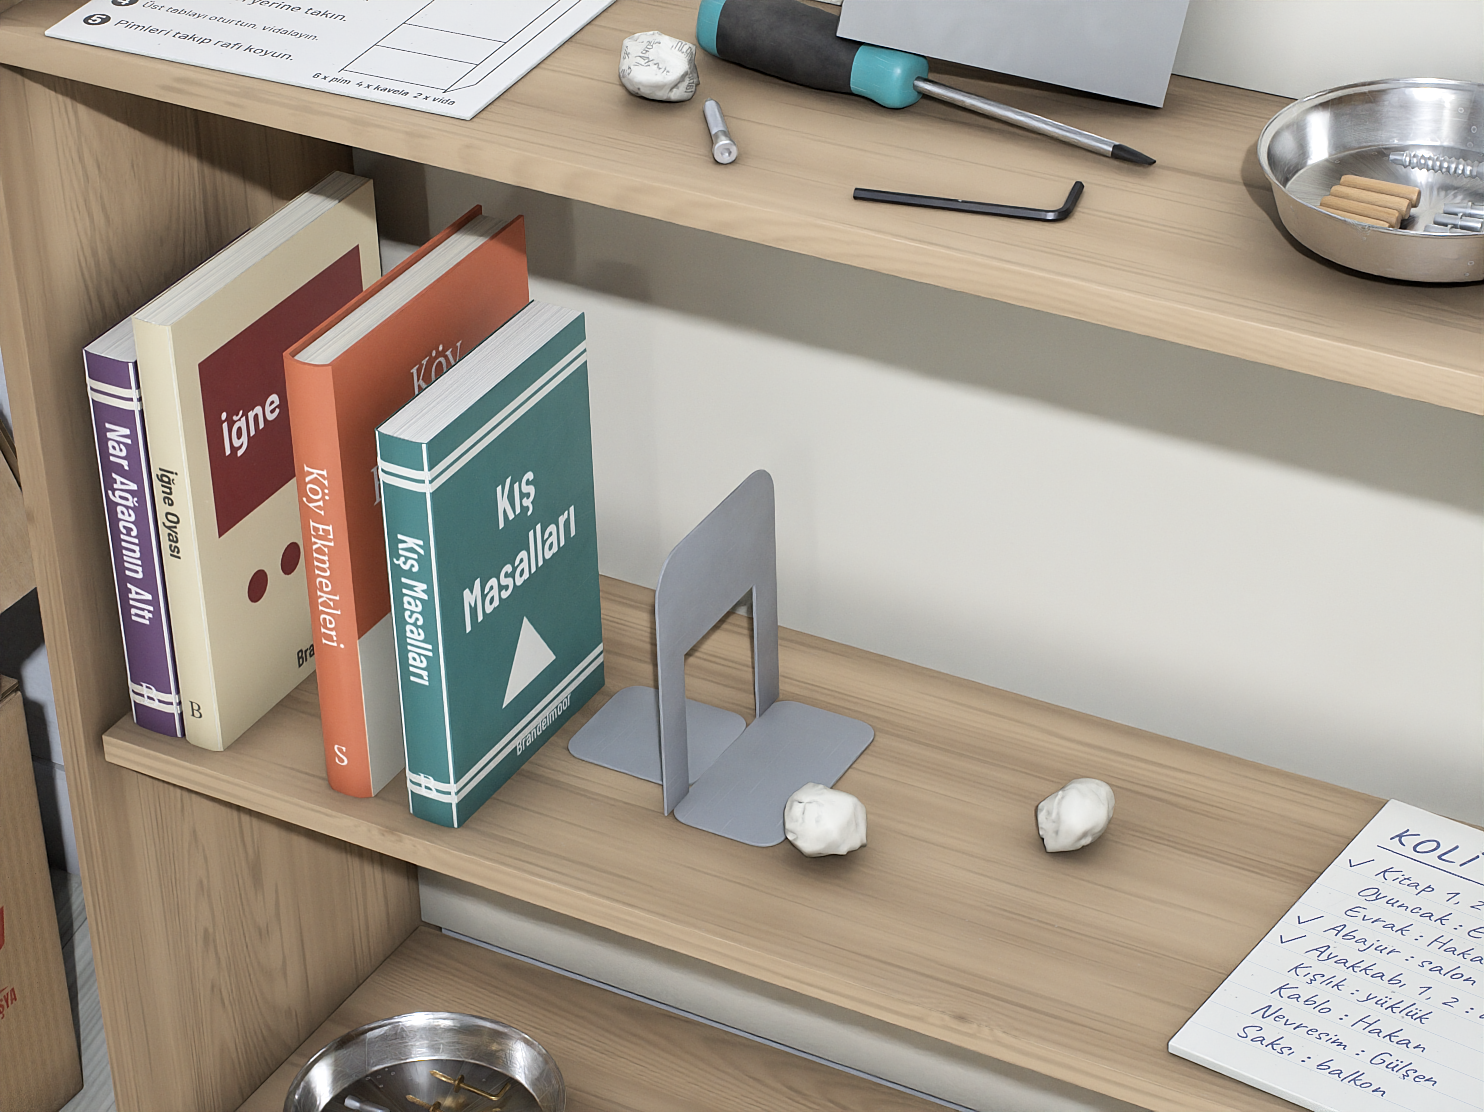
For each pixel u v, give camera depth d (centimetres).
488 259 172.9
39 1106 212.2
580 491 175.8
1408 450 165.6
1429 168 141.3
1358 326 134.4
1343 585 171.0
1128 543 176.0
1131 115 149.6
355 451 166.6
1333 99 142.8
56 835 232.4
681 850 171.5
